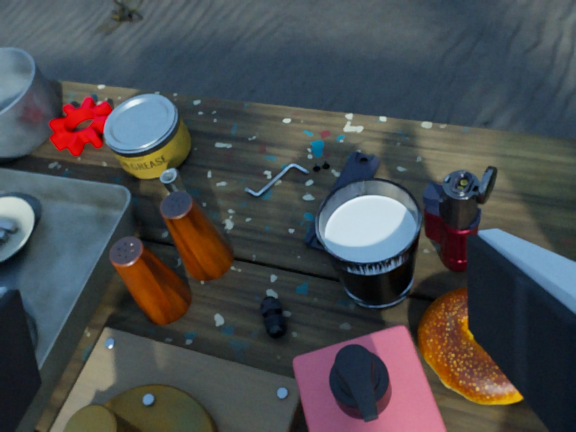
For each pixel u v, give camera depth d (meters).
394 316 0.533
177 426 0.481
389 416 0.357
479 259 0.094
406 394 0.364
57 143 0.728
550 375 0.074
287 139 0.677
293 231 0.605
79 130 0.755
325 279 0.569
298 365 0.391
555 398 0.073
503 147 0.612
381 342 0.387
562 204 0.562
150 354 0.539
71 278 0.622
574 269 0.078
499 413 0.471
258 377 0.507
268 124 0.695
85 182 0.639
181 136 0.668
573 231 0.545
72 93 0.799
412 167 0.620
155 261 0.527
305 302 0.558
